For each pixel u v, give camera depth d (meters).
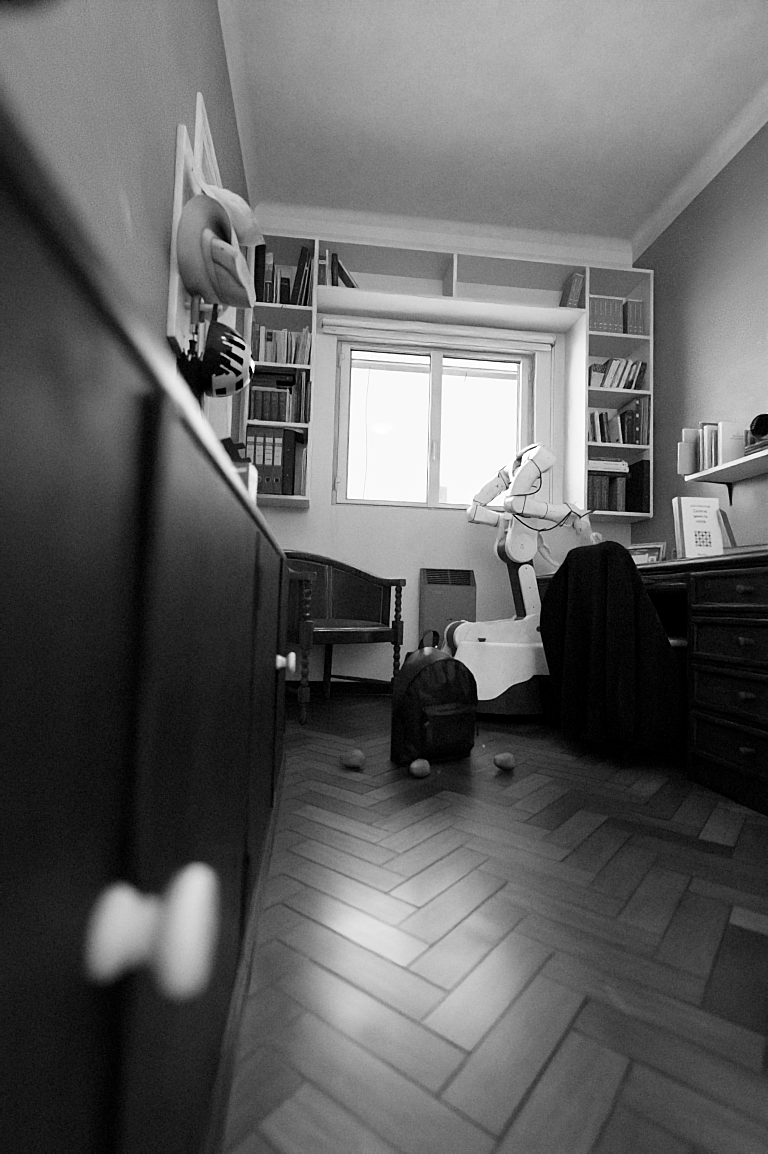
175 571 0.331
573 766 1.950
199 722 0.420
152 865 0.276
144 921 0.232
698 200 3.034
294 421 3.100
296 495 3.344
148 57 1.356
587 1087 0.641
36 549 0.165
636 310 3.366
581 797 1.631
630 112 2.698
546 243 3.607
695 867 1.204
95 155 1.069
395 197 3.308
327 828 1.353
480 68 2.499
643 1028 0.735
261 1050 0.681
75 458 0.190
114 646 0.233
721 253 2.844
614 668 1.862
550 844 1.300
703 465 2.588
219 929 0.560
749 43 2.355
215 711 0.490
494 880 1.121
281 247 3.233
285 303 3.117
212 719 0.476
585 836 1.352
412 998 0.778
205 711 0.443
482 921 0.974
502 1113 0.605
